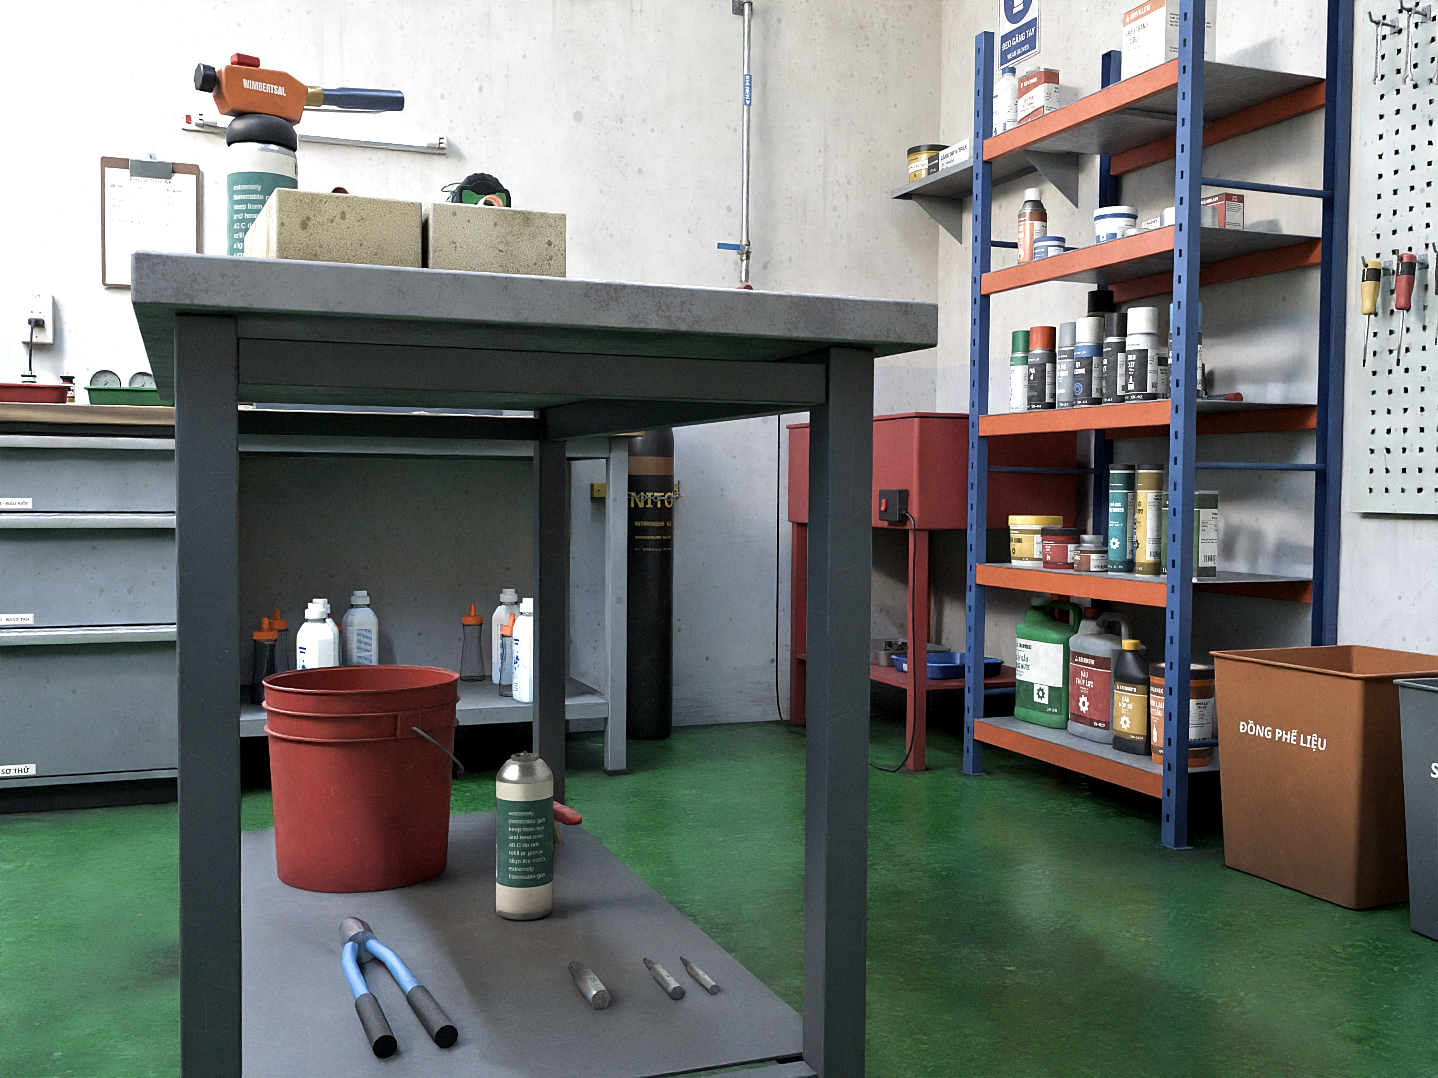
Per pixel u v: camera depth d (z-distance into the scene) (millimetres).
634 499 3778
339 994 1395
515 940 1566
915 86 4232
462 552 3785
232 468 1020
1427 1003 1880
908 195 4170
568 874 1836
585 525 3909
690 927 1618
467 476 3781
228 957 1034
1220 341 3122
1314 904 2330
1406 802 2180
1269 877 2459
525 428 2171
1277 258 2919
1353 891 2292
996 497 3450
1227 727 2532
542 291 1071
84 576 2903
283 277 1001
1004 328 3943
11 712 2863
